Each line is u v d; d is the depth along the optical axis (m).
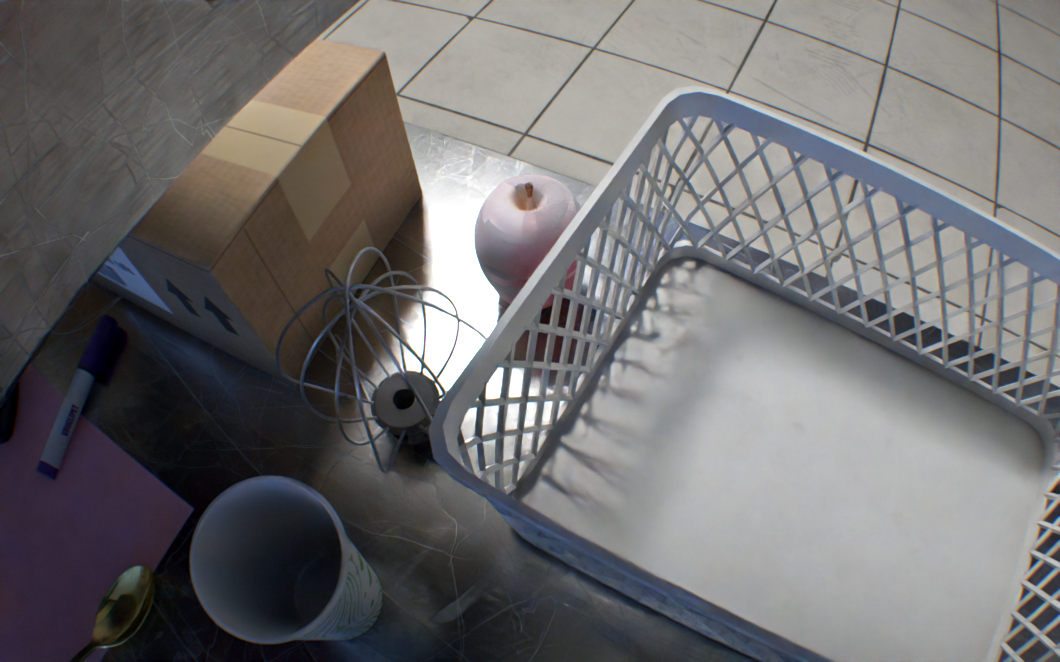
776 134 0.370
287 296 0.411
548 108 0.915
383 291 0.312
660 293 0.468
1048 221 0.783
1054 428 0.397
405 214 0.517
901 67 0.948
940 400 0.413
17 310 0.073
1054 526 0.328
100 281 0.497
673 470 0.405
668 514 0.391
